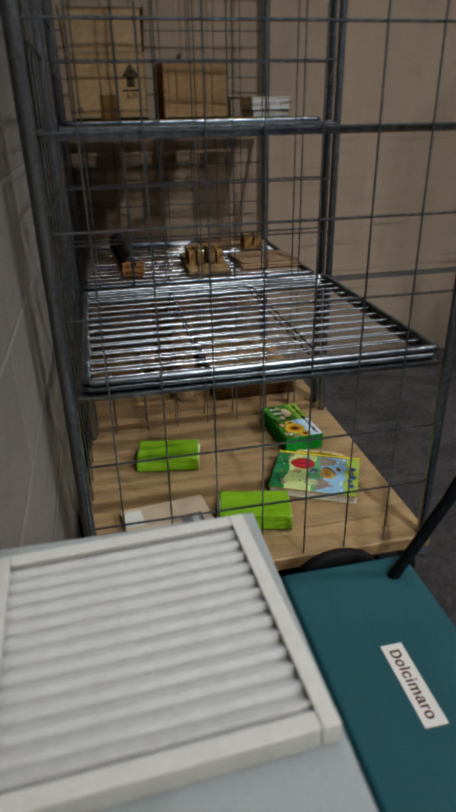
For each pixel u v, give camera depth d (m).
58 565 0.530
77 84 1.522
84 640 0.455
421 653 1.029
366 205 2.593
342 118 2.414
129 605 0.487
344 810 0.356
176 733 0.385
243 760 0.374
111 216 2.386
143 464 1.679
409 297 2.834
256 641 0.452
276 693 0.410
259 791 0.367
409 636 1.063
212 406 2.064
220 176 2.410
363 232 2.644
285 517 1.424
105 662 0.439
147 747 0.375
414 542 1.170
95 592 0.507
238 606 0.483
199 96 1.670
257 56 2.250
